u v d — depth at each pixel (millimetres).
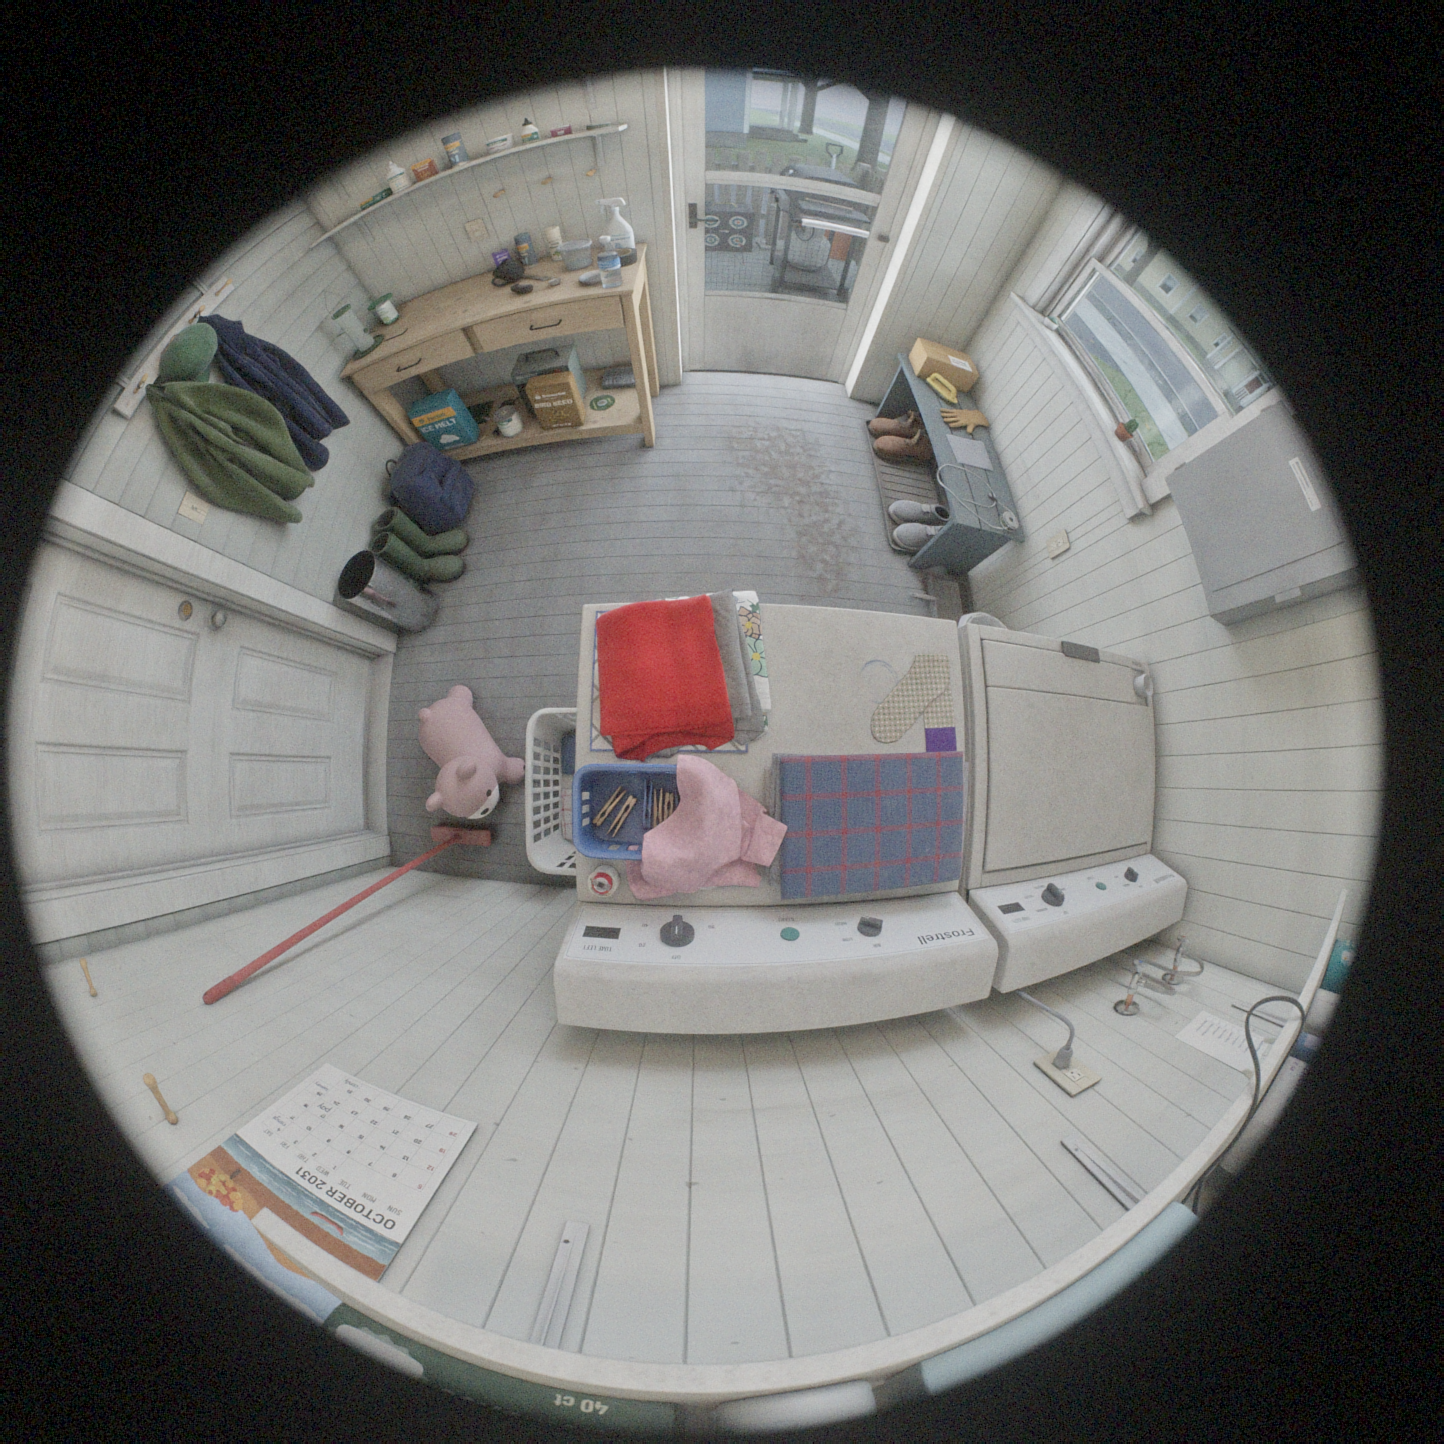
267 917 784
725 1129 420
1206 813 511
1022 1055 448
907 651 710
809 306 1179
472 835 1509
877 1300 118
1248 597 289
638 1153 370
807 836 641
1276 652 263
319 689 1298
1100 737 692
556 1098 462
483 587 1655
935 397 1202
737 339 1447
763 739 707
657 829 650
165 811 555
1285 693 250
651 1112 454
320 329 565
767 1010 539
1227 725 447
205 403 281
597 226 679
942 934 588
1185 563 507
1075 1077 334
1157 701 693
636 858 621
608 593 1649
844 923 643
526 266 778
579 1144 375
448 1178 262
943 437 1194
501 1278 142
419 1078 431
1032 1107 325
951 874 636
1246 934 302
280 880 949
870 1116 413
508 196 428
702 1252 215
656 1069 558
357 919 970
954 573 1621
